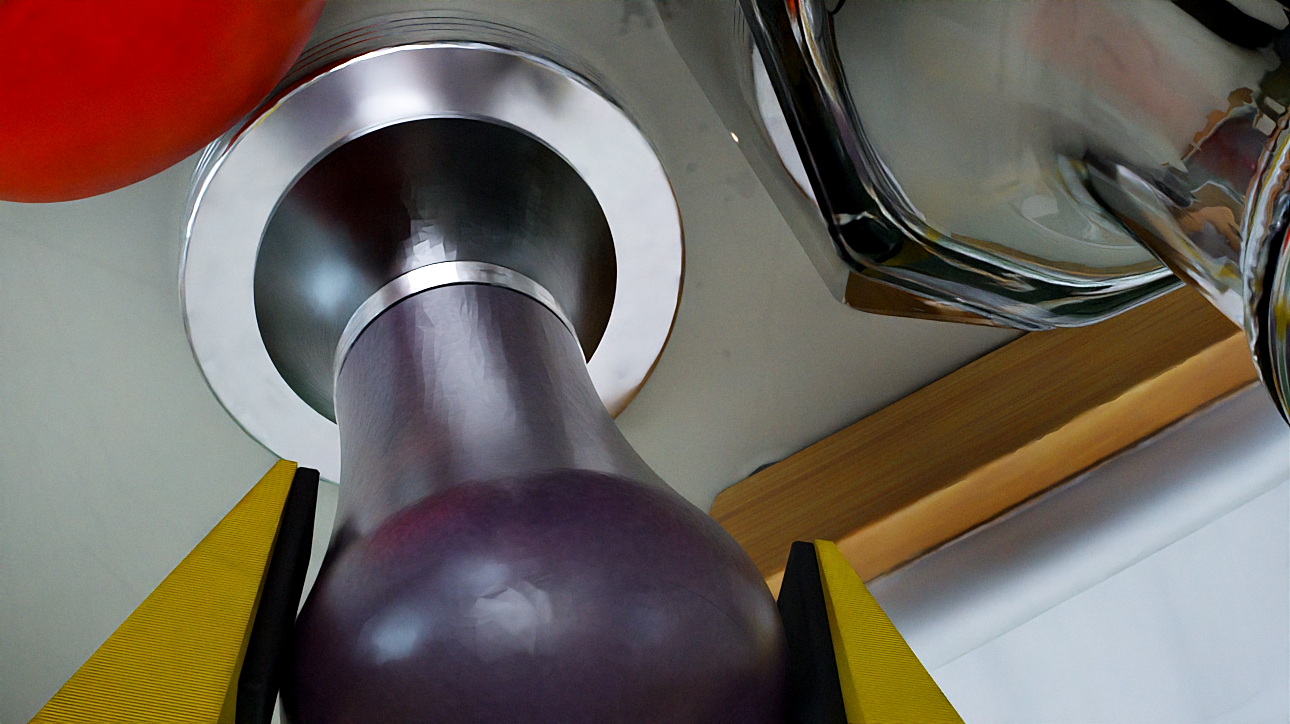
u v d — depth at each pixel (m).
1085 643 0.244
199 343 0.211
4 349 0.217
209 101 0.164
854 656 0.146
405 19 0.205
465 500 0.139
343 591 0.139
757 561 0.217
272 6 0.163
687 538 0.141
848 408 0.246
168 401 0.225
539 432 0.154
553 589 0.135
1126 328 0.227
